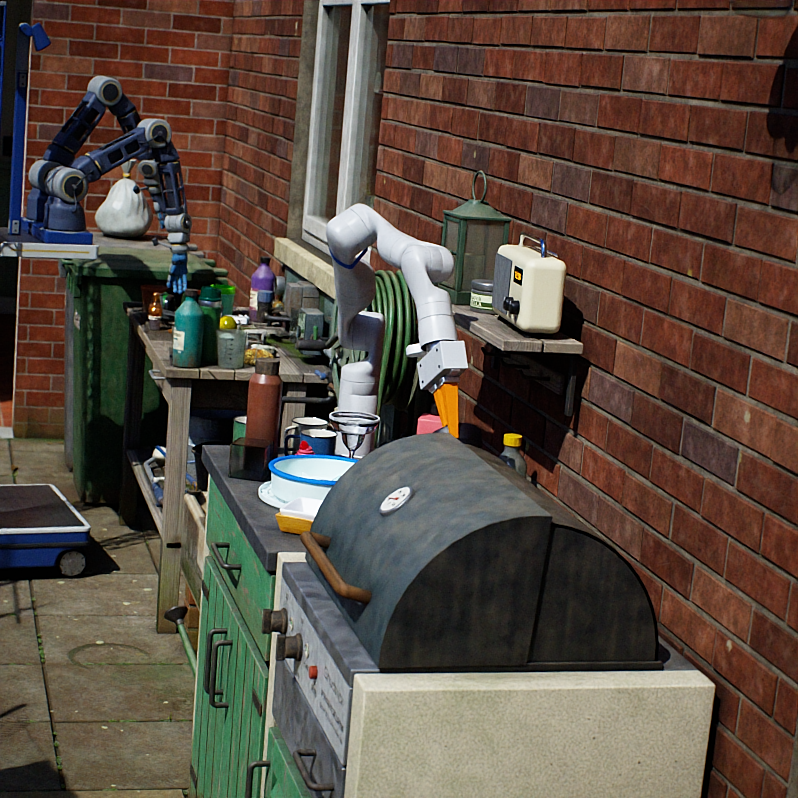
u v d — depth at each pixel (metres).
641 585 2.786
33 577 5.939
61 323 7.879
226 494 3.759
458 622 2.707
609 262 3.332
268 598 3.324
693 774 2.790
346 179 5.727
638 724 2.745
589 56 3.465
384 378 4.324
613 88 3.338
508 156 3.946
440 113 4.491
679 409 3.004
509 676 2.725
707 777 2.829
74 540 5.919
